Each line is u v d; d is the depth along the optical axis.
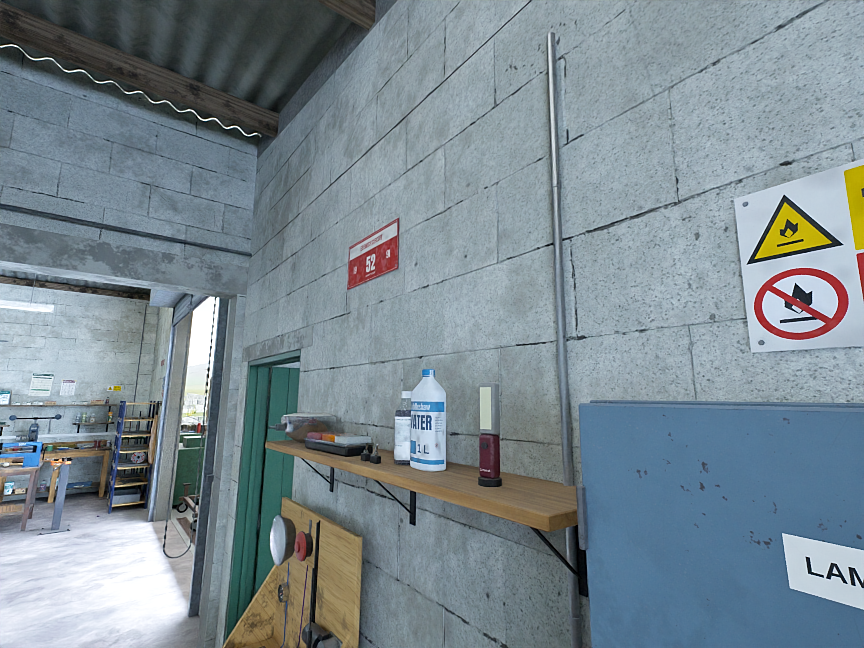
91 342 9.233
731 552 0.290
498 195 1.176
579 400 0.912
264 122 2.974
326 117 2.290
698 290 0.753
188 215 3.093
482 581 1.075
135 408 9.527
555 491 0.834
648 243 0.831
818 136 0.649
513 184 1.135
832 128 0.637
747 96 0.727
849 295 0.599
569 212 0.983
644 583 0.331
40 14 2.377
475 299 1.206
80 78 2.832
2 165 2.557
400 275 1.537
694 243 0.766
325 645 1.346
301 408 2.140
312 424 1.634
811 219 0.640
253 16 2.172
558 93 1.049
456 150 1.352
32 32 2.305
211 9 2.155
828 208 0.626
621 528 0.349
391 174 1.668
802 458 0.267
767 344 0.664
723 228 0.733
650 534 0.331
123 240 2.846
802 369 0.633
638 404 0.350
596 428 0.375
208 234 3.153
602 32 0.969
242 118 2.889
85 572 4.840
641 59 0.887
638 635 0.331
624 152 0.892
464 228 1.278
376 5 1.933
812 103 0.659
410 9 1.680
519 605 0.980
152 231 2.949
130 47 2.500
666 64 0.844
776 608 0.270
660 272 0.807
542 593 0.935
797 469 0.268
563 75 1.046
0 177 2.545
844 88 0.633
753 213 0.697
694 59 0.804
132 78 2.542
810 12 0.675
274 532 1.741
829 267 0.618
